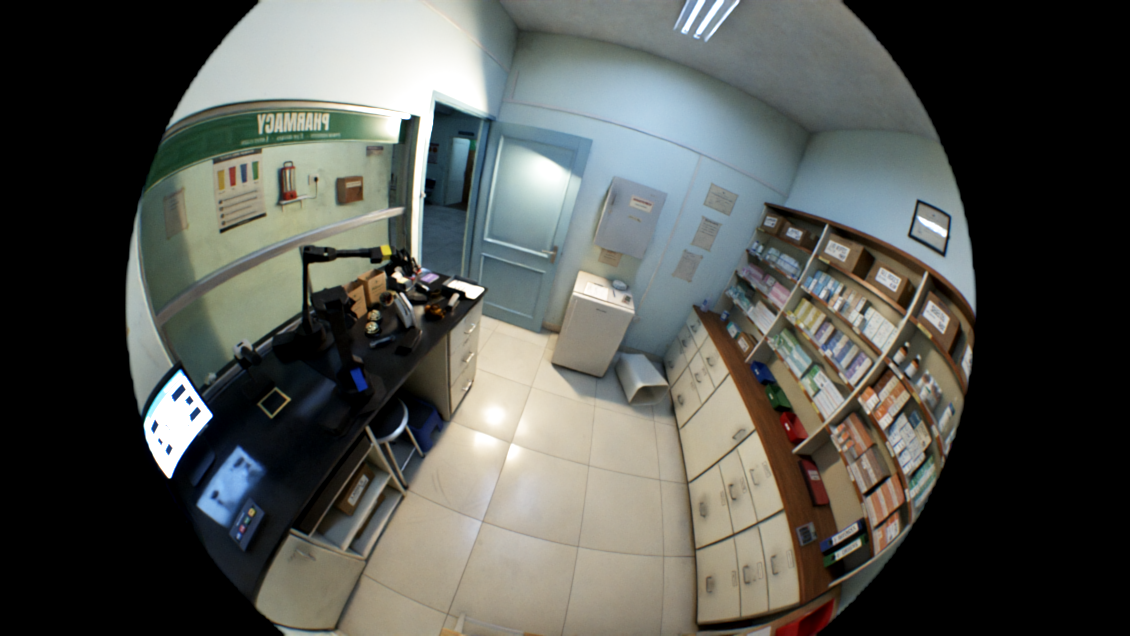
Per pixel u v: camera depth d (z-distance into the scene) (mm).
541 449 1735
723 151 1790
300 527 396
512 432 1803
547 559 1083
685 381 2216
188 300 336
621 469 1704
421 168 1382
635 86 1696
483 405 1946
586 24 1313
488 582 905
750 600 518
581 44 1580
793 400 1298
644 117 1817
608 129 1933
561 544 1176
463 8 906
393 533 982
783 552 572
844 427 741
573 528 1275
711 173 1912
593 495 1494
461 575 903
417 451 1468
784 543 601
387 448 1031
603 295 2211
